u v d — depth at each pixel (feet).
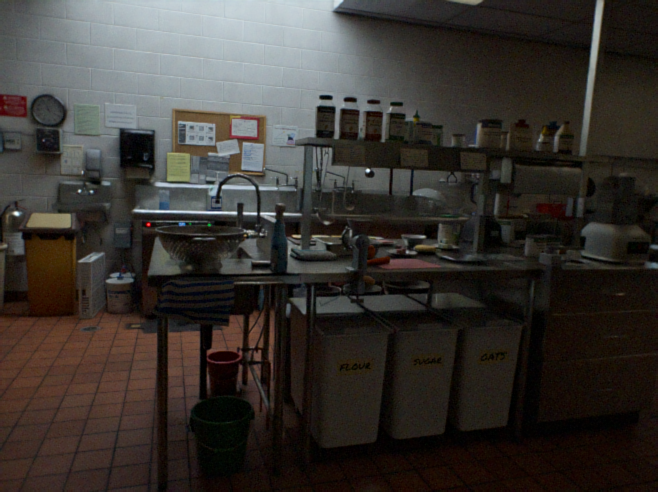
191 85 16.126
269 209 17.024
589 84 9.683
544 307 8.054
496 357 7.841
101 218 14.873
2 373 10.153
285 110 17.125
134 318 14.273
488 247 10.141
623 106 21.302
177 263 6.856
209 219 14.543
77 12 14.907
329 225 15.865
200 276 6.257
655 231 22.387
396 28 17.867
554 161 9.837
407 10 16.731
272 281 6.491
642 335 8.639
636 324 8.562
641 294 8.497
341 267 7.110
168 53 15.792
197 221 14.378
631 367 8.671
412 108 18.488
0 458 7.231
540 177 9.211
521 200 20.477
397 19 17.709
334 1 16.980
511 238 10.991
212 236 6.199
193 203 16.260
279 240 6.499
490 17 17.091
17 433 7.918
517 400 8.203
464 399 7.838
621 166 21.735
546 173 9.237
